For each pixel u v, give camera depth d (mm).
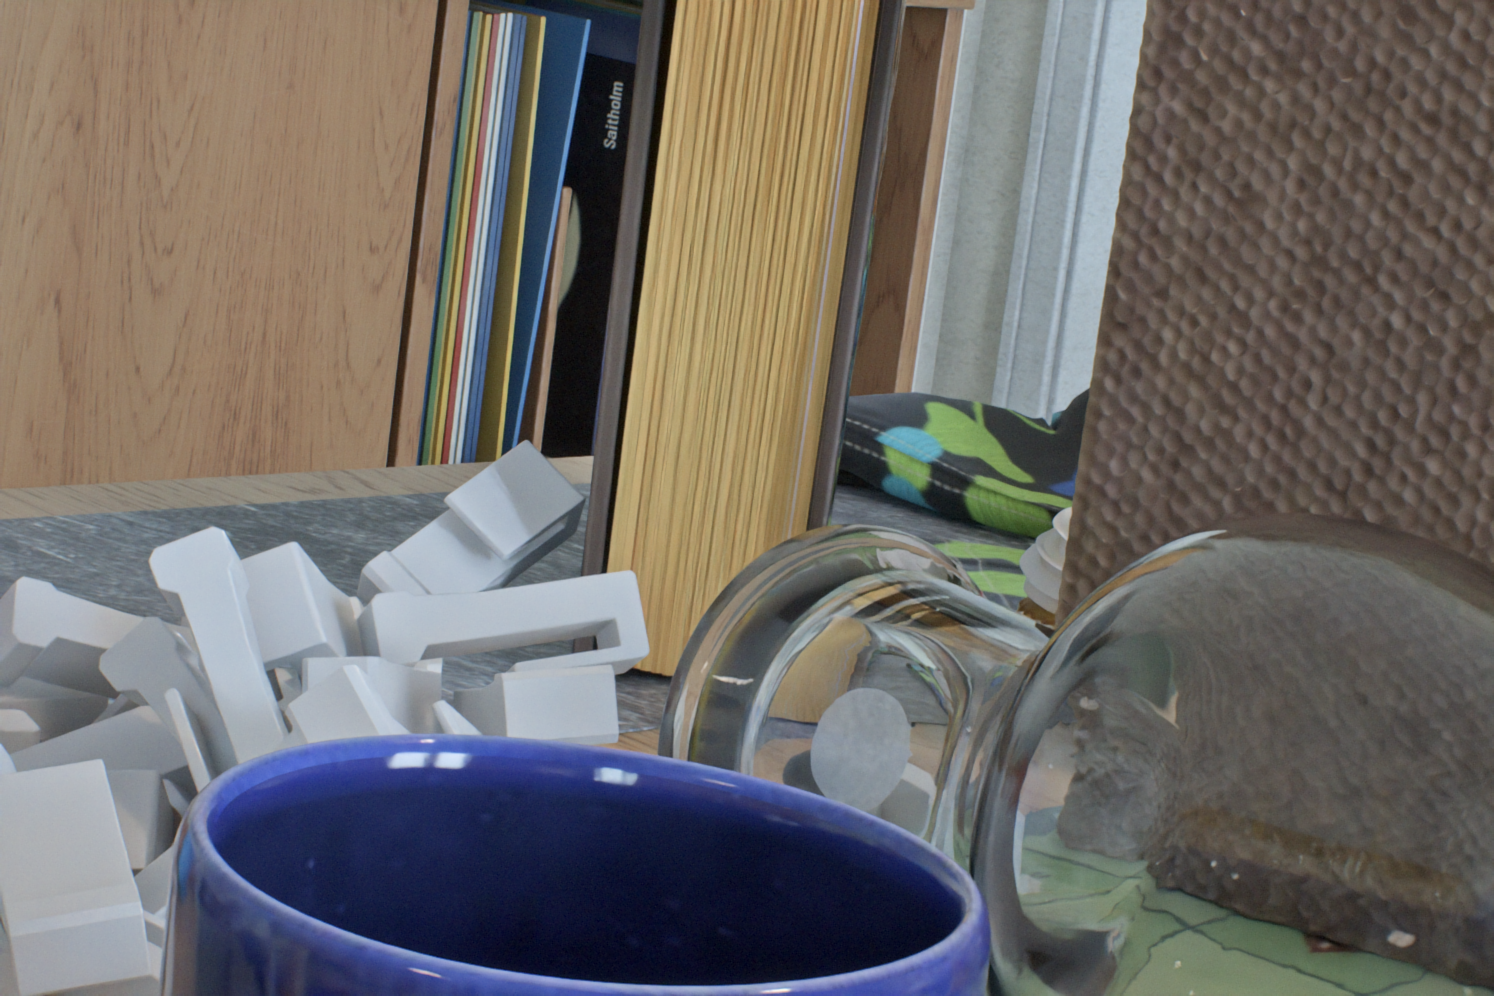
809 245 738
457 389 2517
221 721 583
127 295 2218
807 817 428
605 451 741
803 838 428
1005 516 942
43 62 2138
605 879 437
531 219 2538
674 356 743
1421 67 614
